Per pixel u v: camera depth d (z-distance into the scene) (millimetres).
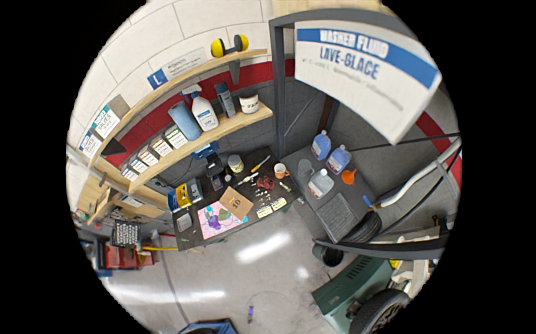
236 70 391
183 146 520
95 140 148
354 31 98
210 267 1170
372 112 190
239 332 538
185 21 176
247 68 506
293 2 135
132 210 709
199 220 741
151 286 780
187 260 1206
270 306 824
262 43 412
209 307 782
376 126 196
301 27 195
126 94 240
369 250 326
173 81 250
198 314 669
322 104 1017
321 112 1113
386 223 809
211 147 755
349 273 786
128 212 683
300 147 1486
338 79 230
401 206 600
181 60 230
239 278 1087
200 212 774
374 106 177
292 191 803
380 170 806
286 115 935
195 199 795
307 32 195
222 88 434
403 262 390
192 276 1063
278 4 172
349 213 787
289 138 1216
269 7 241
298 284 977
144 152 402
